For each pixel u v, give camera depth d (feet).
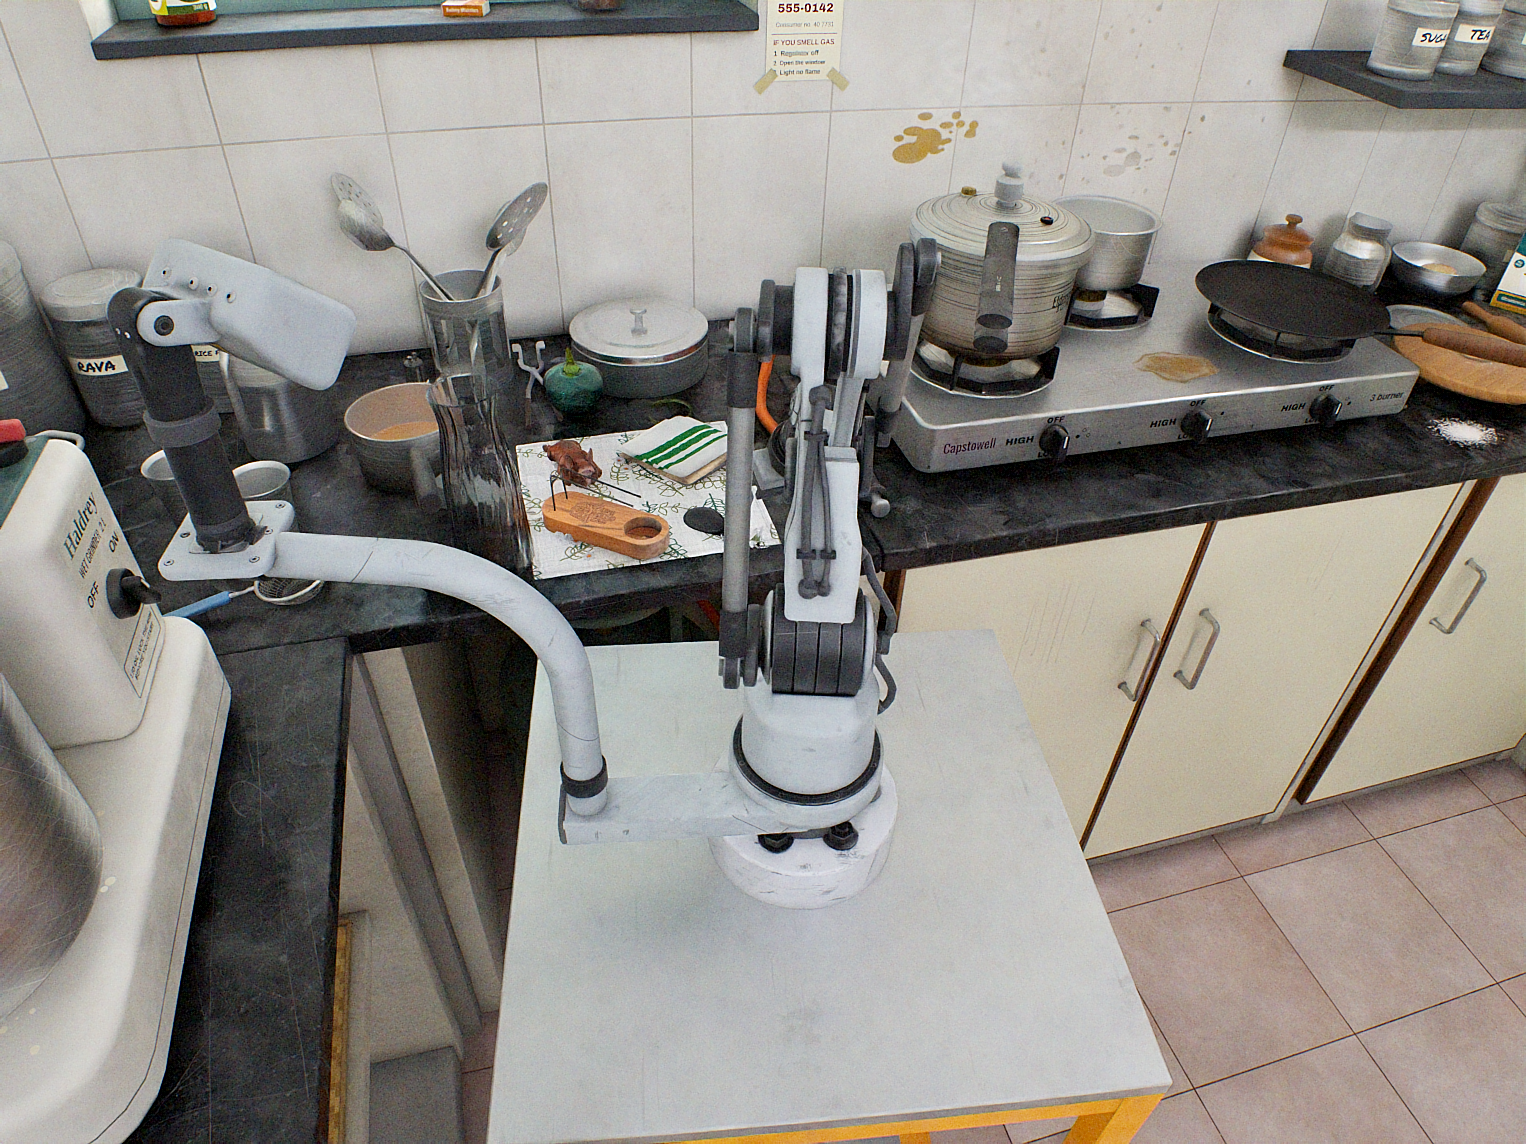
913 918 2.305
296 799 2.596
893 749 2.710
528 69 4.010
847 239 4.874
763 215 4.681
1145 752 4.929
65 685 2.157
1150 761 4.999
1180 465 4.026
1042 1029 2.101
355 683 3.234
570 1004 2.117
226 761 2.686
